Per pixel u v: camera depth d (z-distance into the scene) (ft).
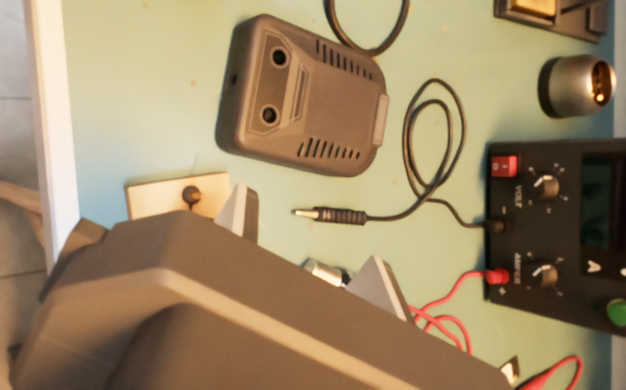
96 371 0.341
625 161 1.226
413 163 1.373
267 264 0.378
